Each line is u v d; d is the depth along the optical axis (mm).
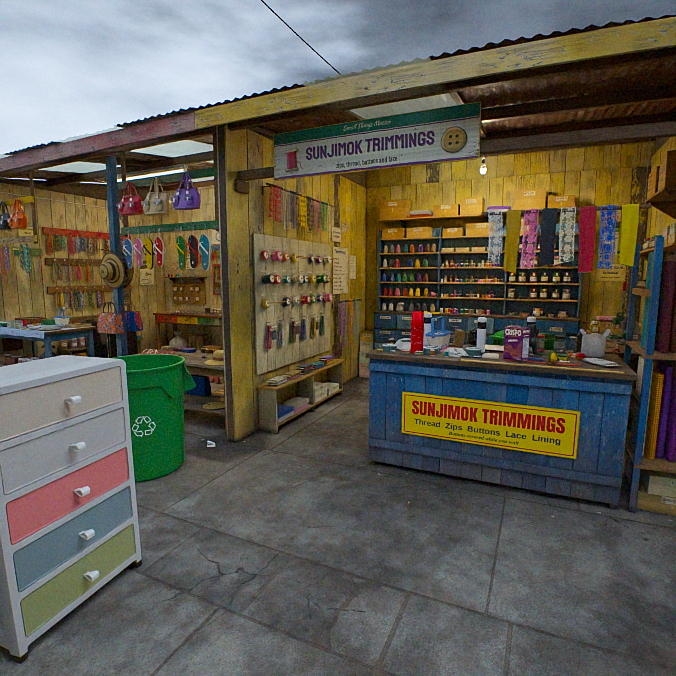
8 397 1397
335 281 5059
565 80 2729
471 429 2760
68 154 3561
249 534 2261
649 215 4433
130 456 1918
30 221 5564
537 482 2635
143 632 1609
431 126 2676
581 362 2669
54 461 1565
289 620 1682
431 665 1478
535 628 1633
